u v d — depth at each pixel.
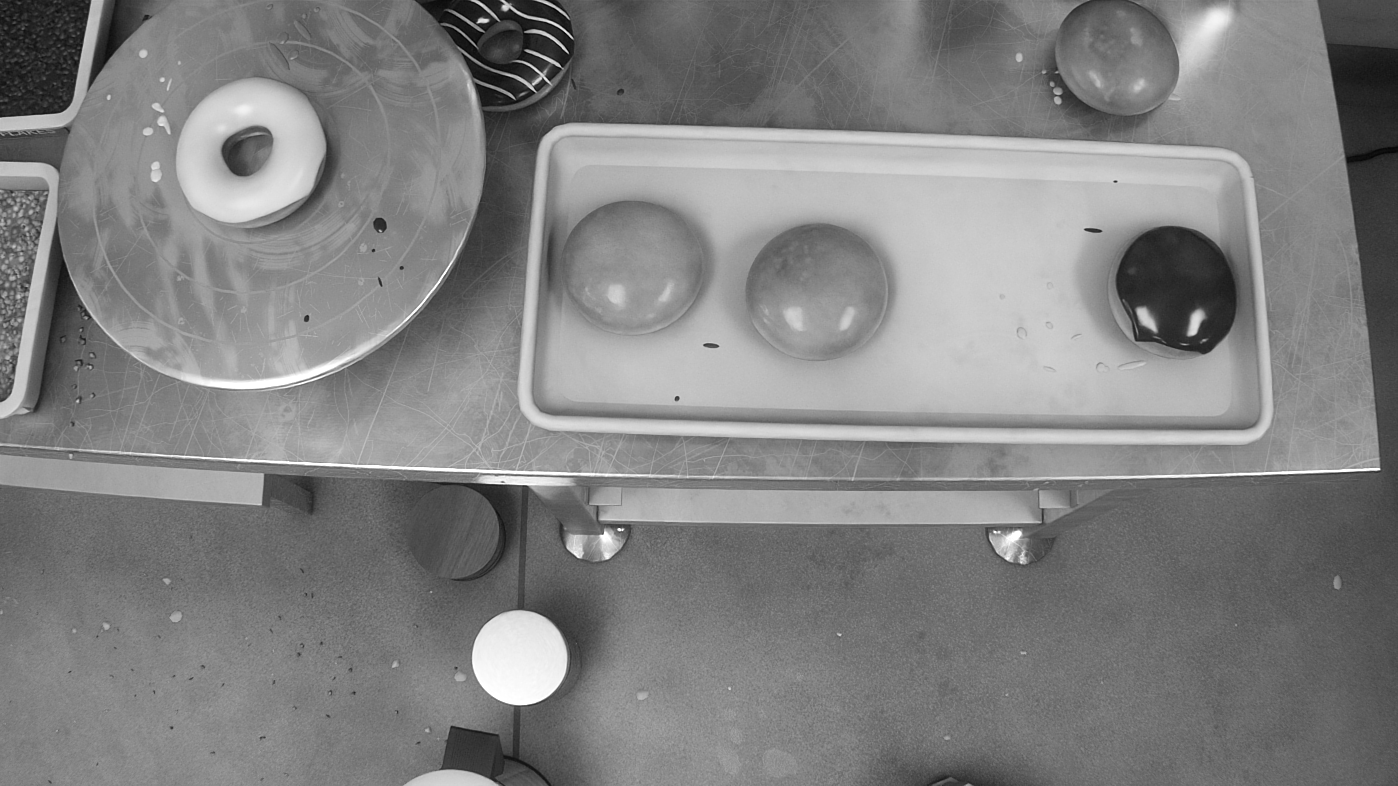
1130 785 1.551
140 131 0.769
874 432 0.767
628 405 0.795
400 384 0.804
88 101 0.776
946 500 1.473
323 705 1.595
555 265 0.820
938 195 0.835
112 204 0.754
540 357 0.796
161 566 1.650
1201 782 1.548
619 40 0.874
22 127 0.816
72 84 0.847
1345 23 1.683
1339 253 0.823
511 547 1.658
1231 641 1.605
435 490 1.600
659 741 1.582
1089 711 1.583
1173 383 0.795
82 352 0.811
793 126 0.854
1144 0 0.881
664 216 0.799
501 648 1.457
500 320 0.816
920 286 0.817
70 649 1.612
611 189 0.838
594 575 1.647
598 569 1.649
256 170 0.759
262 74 0.779
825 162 0.840
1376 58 1.759
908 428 0.768
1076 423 0.785
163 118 0.770
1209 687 1.587
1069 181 0.837
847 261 0.782
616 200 0.836
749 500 1.476
